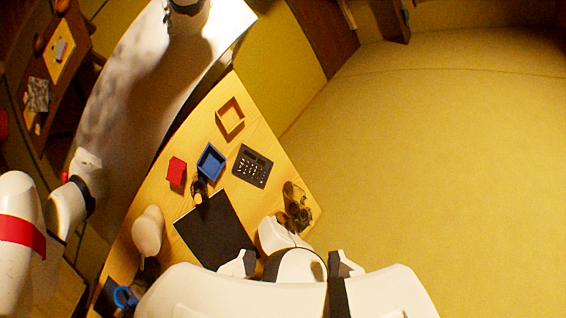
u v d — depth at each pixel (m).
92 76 0.386
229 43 0.455
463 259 0.131
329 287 0.080
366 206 0.452
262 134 0.400
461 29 0.453
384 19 1.132
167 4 0.272
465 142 0.255
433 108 0.437
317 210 0.539
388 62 0.926
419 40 0.811
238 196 0.389
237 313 0.063
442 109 0.394
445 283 0.141
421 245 0.247
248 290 0.082
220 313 0.061
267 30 1.046
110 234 0.274
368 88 0.891
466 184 0.207
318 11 1.243
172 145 0.291
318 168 0.734
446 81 0.430
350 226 0.446
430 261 0.204
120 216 0.307
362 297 0.067
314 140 0.911
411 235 0.286
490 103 0.183
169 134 0.708
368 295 0.067
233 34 0.455
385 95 0.730
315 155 0.814
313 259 0.173
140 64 0.304
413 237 0.278
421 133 0.435
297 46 1.193
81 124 0.183
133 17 0.494
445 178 0.279
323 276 0.155
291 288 0.085
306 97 1.304
